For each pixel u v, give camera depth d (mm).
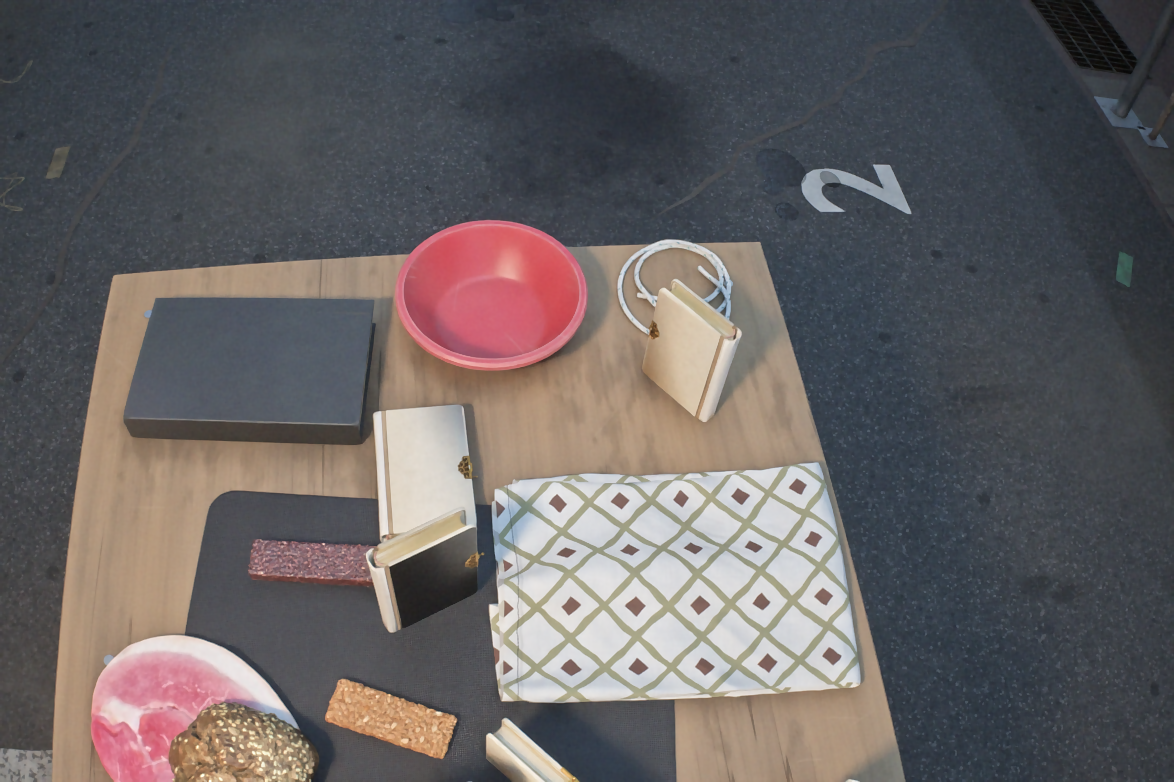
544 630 804
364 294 995
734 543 859
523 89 2417
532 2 2642
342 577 810
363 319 933
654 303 1009
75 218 2077
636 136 2350
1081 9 3037
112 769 696
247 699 744
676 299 859
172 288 981
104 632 773
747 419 948
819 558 847
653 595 819
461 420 899
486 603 822
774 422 949
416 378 943
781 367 986
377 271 1013
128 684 738
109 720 720
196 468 869
